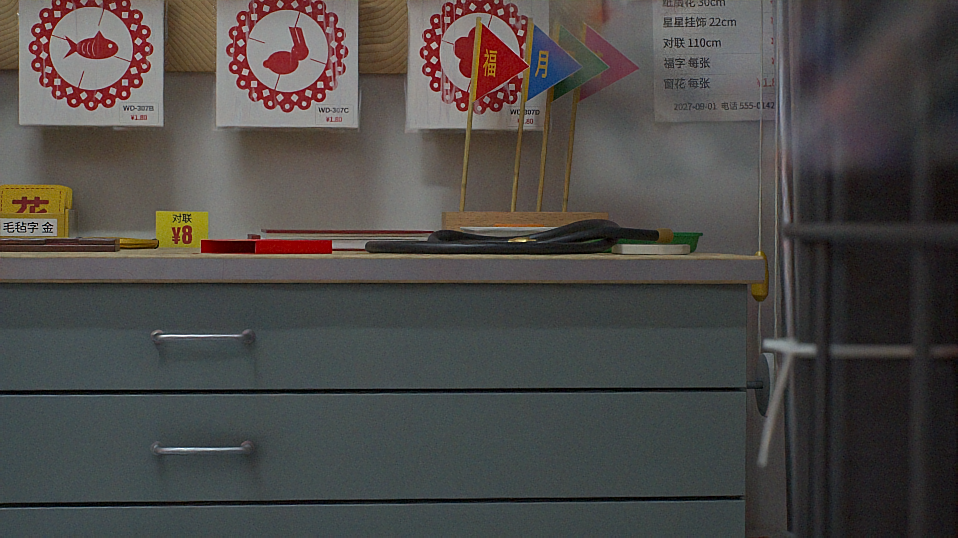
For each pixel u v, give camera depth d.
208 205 3.134
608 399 2.498
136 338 2.437
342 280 2.448
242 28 3.053
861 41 0.540
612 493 2.501
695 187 3.213
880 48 0.541
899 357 0.543
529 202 3.186
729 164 3.218
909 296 0.543
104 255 2.419
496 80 2.998
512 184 3.183
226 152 3.135
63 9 3.025
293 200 3.148
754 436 3.231
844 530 0.543
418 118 3.084
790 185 3.154
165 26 3.108
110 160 3.117
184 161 3.129
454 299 2.475
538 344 2.487
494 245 2.497
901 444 0.544
